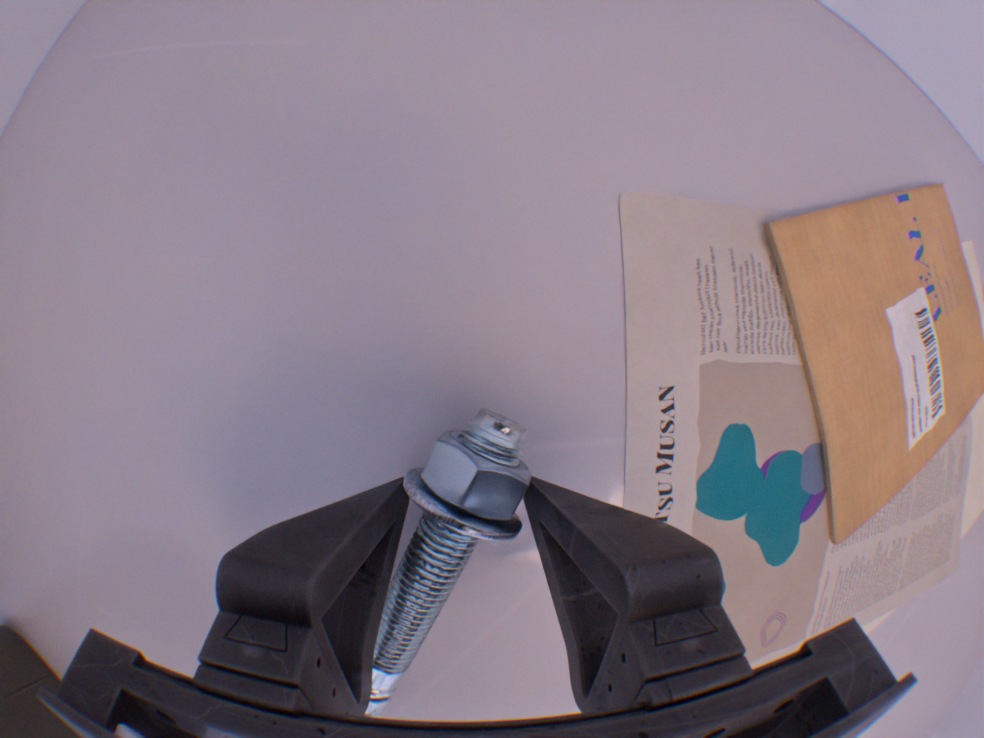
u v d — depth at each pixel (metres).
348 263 0.147
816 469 0.148
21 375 0.139
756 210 0.152
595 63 0.153
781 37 0.159
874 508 0.144
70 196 0.144
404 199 0.148
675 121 0.153
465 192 0.149
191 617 0.139
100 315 0.143
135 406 0.142
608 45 0.154
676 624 0.062
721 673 0.051
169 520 0.141
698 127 0.153
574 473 0.146
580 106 0.152
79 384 0.141
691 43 0.155
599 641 0.089
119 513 0.140
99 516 0.139
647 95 0.153
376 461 0.145
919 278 0.150
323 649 0.064
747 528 0.146
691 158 0.152
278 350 0.145
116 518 0.139
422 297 0.147
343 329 0.146
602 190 0.150
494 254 0.148
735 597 0.145
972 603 0.150
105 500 0.140
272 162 0.148
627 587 0.065
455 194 0.149
